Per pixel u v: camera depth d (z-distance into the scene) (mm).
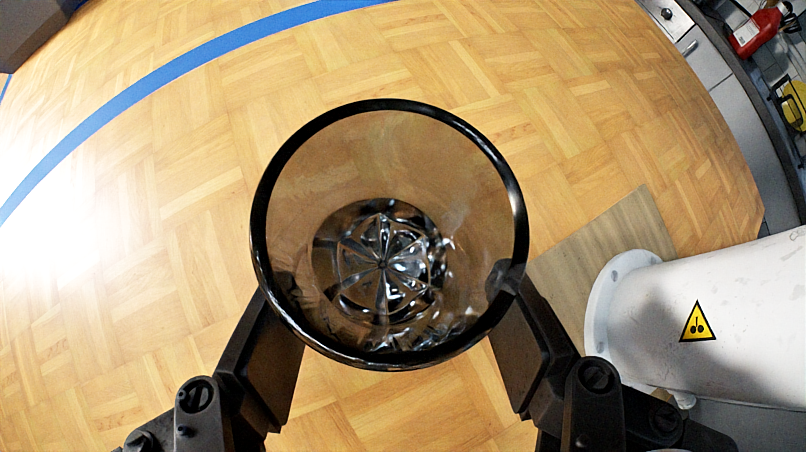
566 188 218
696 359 97
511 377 74
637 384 164
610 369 51
